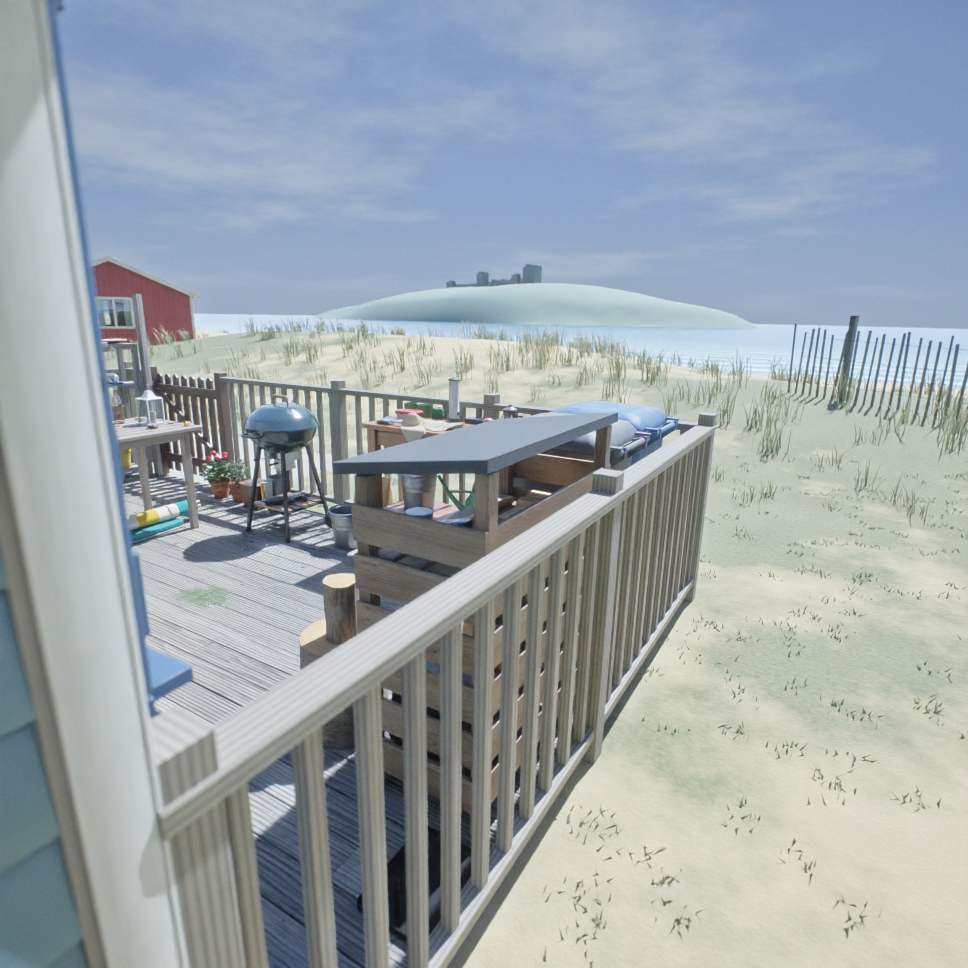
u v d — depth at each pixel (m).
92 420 0.519
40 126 0.454
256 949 0.818
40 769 0.534
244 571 3.576
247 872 0.783
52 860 0.557
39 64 0.447
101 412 0.523
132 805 0.605
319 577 3.520
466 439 1.869
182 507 4.334
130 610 0.573
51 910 0.560
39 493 0.492
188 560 3.719
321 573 3.576
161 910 0.653
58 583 0.514
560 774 1.841
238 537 4.124
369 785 0.995
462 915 1.397
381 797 1.024
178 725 0.682
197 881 0.689
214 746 0.681
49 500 0.499
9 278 0.452
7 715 0.502
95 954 0.600
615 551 1.910
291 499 4.198
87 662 0.546
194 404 5.264
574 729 1.979
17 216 0.450
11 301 0.455
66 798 0.553
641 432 2.641
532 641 1.527
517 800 1.914
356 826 1.804
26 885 0.540
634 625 2.355
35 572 0.498
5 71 0.431
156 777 0.623
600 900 1.583
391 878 1.479
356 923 1.512
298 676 0.876
